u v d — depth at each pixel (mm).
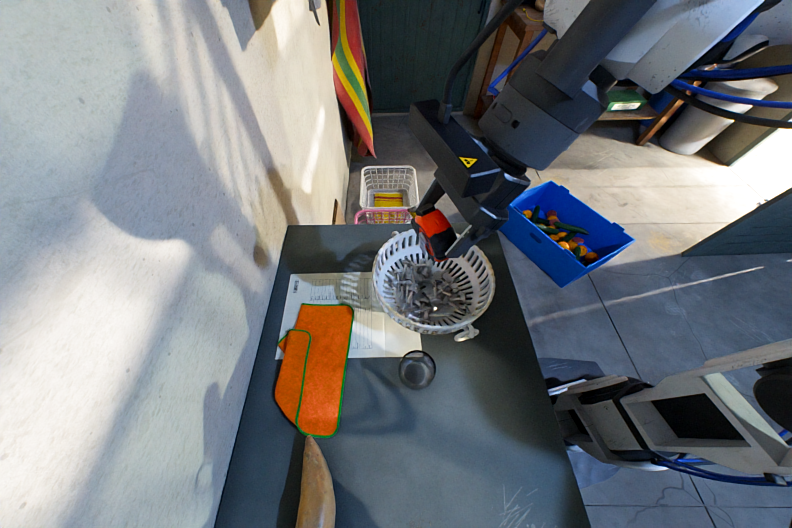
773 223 1401
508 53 2189
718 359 451
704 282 1556
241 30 503
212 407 408
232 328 464
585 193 1979
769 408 403
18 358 191
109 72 257
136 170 285
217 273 423
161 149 317
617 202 1922
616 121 2490
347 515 409
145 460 292
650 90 213
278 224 675
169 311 327
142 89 293
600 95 217
